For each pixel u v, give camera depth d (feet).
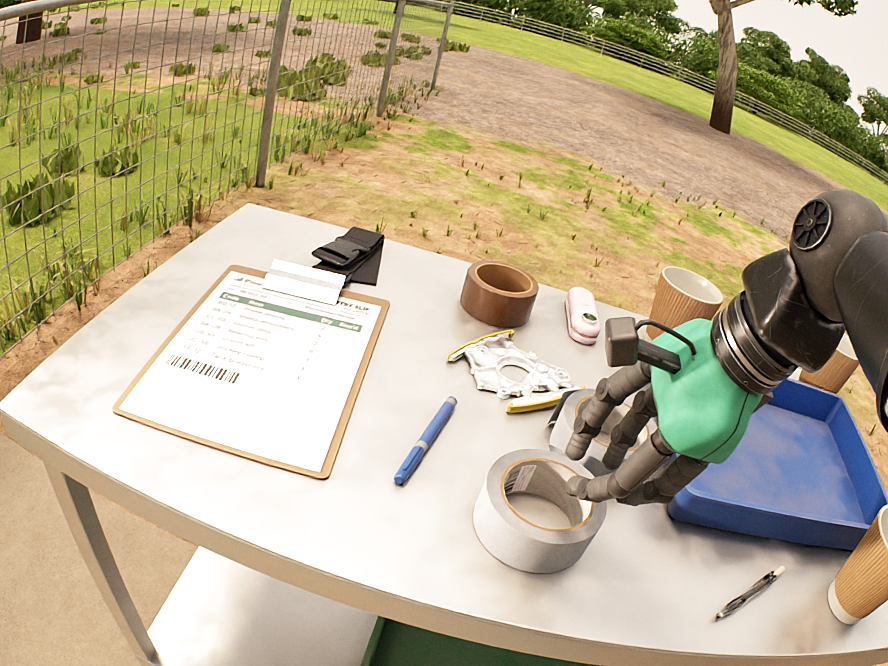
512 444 1.927
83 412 1.583
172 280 2.326
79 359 1.775
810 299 0.843
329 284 2.448
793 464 2.076
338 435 1.784
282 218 3.043
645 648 1.297
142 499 1.432
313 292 2.406
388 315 2.446
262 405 1.813
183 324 2.074
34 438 1.475
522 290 2.700
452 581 1.418
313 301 2.392
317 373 2.011
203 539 1.444
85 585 3.513
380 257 2.853
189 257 2.513
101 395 1.669
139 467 1.481
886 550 1.198
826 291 0.783
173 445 1.589
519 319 2.557
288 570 1.409
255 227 2.893
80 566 3.639
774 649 1.276
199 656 2.835
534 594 1.421
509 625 1.330
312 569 1.380
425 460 1.786
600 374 2.395
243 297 2.309
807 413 2.419
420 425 1.919
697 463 1.124
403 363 2.188
